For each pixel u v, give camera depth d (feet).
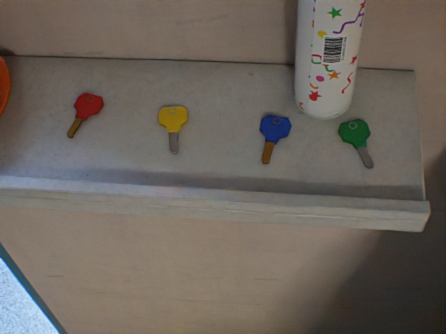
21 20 1.831
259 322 3.627
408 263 2.853
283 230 2.710
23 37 1.890
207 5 1.722
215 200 1.592
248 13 1.732
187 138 1.745
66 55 1.940
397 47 1.777
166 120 1.763
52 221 2.855
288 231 2.713
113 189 1.622
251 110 1.785
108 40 1.869
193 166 1.695
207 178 1.673
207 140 1.738
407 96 1.785
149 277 3.255
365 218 1.591
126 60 1.911
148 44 1.868
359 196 1.621
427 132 2.074
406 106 1.766
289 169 1.675
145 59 1.912
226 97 1.814
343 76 1.616
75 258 3.158
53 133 1.778
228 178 1.669
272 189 1.645
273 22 1.750
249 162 1.693
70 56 1.942
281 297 3.300
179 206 1.635
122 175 1.691
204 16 1.756
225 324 3.706
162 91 1.838
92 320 3.891
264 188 1.648
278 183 1.654
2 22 1.844
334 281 3.080
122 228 2.840
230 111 1.787
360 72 1.840
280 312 3.472
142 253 3.030
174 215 1.667
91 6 1.763
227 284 3.229
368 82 1.818
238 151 1.713
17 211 2.812
